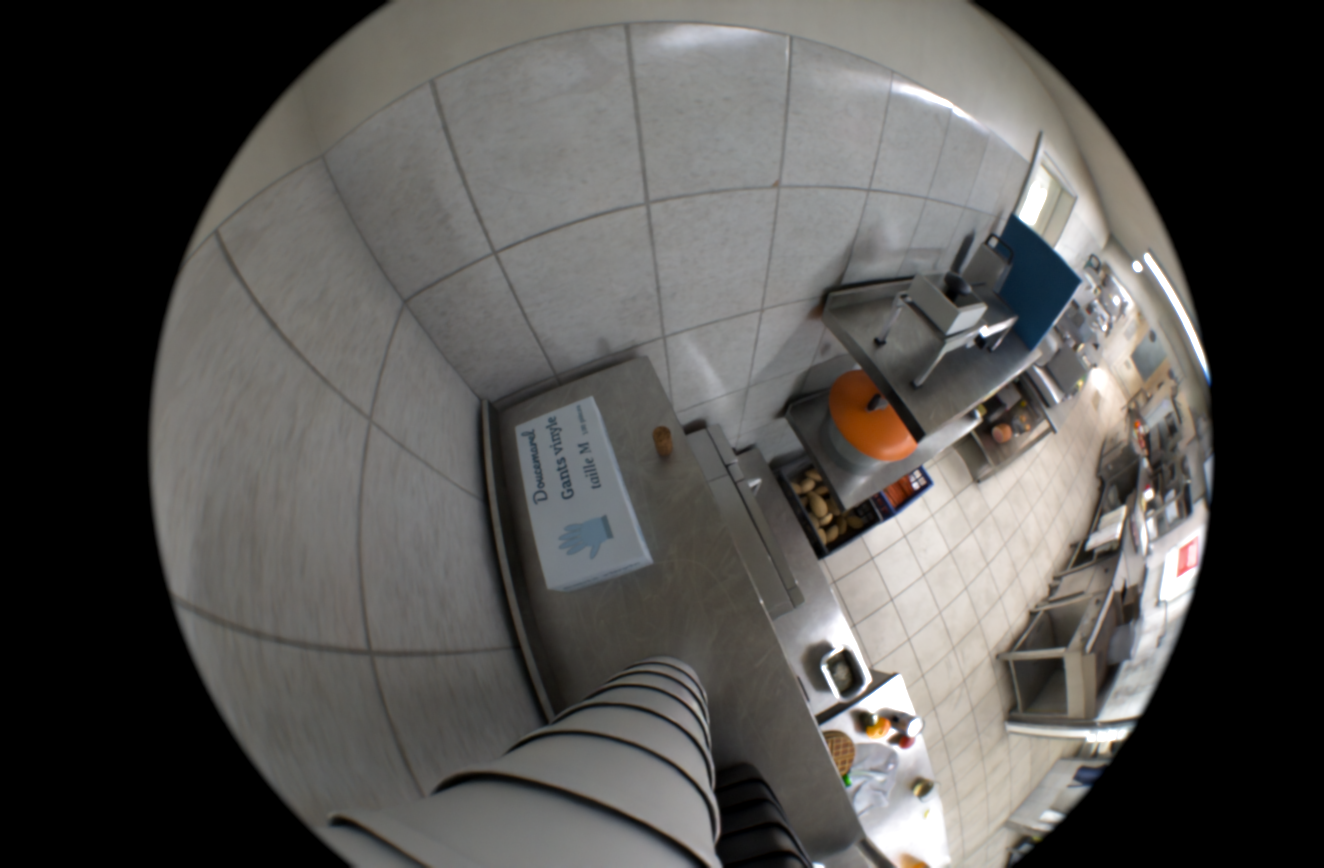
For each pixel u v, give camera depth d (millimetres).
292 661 55
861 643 1507
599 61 161
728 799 190
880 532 1803
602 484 369
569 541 340
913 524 1801
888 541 1771
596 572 324
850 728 667
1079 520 1528
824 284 582
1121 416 1982
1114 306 1641
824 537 1263
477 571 319
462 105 146
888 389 531
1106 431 1908
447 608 236
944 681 1281
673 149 287
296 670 54
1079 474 1739
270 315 83
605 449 389
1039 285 446
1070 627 886
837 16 103
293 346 114
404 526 223
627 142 263
